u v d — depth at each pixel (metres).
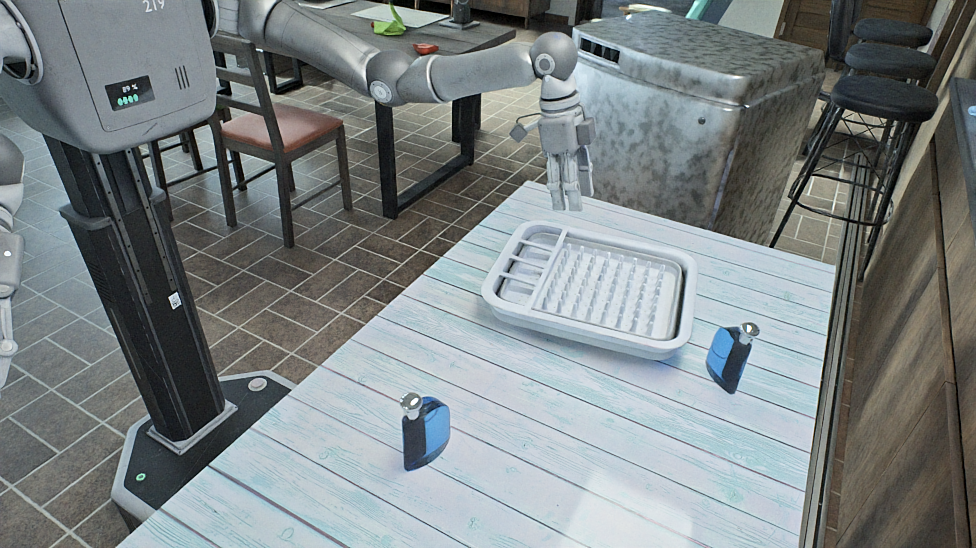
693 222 2.133
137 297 1.275
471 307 1.155
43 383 2.028
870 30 3.327
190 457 1.508
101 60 0.880
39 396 1.982
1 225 0.578
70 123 0.889
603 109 2.209
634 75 2.091
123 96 0.922
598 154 2.304
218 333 2.258
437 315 1.132
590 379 1.013
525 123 4.035
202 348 1.474
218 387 1.573
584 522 0.800
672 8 7.028
